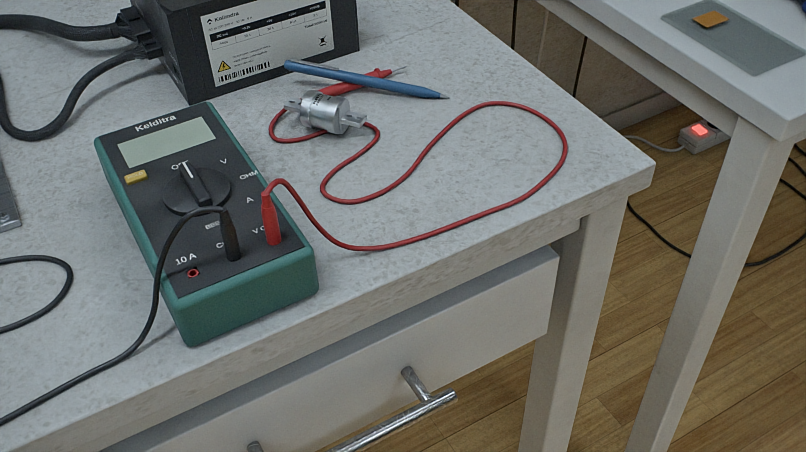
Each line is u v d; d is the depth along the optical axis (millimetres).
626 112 1855
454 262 541
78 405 453
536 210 561
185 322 462
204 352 478
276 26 654
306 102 610
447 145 615
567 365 764
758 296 1513
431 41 723
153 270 480
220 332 482
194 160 541
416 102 656
